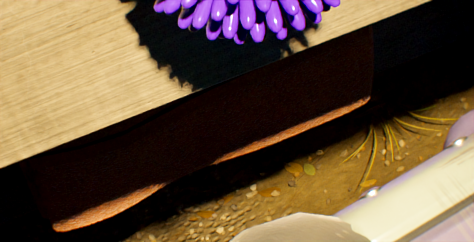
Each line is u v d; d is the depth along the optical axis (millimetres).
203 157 875
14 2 354
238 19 312
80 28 373
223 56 410
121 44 385
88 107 399
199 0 311
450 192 103
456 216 102
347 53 855
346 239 99
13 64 371
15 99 382
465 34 996
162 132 824
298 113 877
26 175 840
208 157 877
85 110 400
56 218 856
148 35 388
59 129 401
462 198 103
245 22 304
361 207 104
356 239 100
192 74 410
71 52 378
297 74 849
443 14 965
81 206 851
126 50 388
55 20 366
